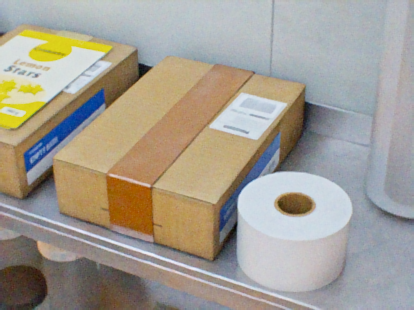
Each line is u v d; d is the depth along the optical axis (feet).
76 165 2.626
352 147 3.109
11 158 2.752
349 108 3.078
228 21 3.122
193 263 2.569
